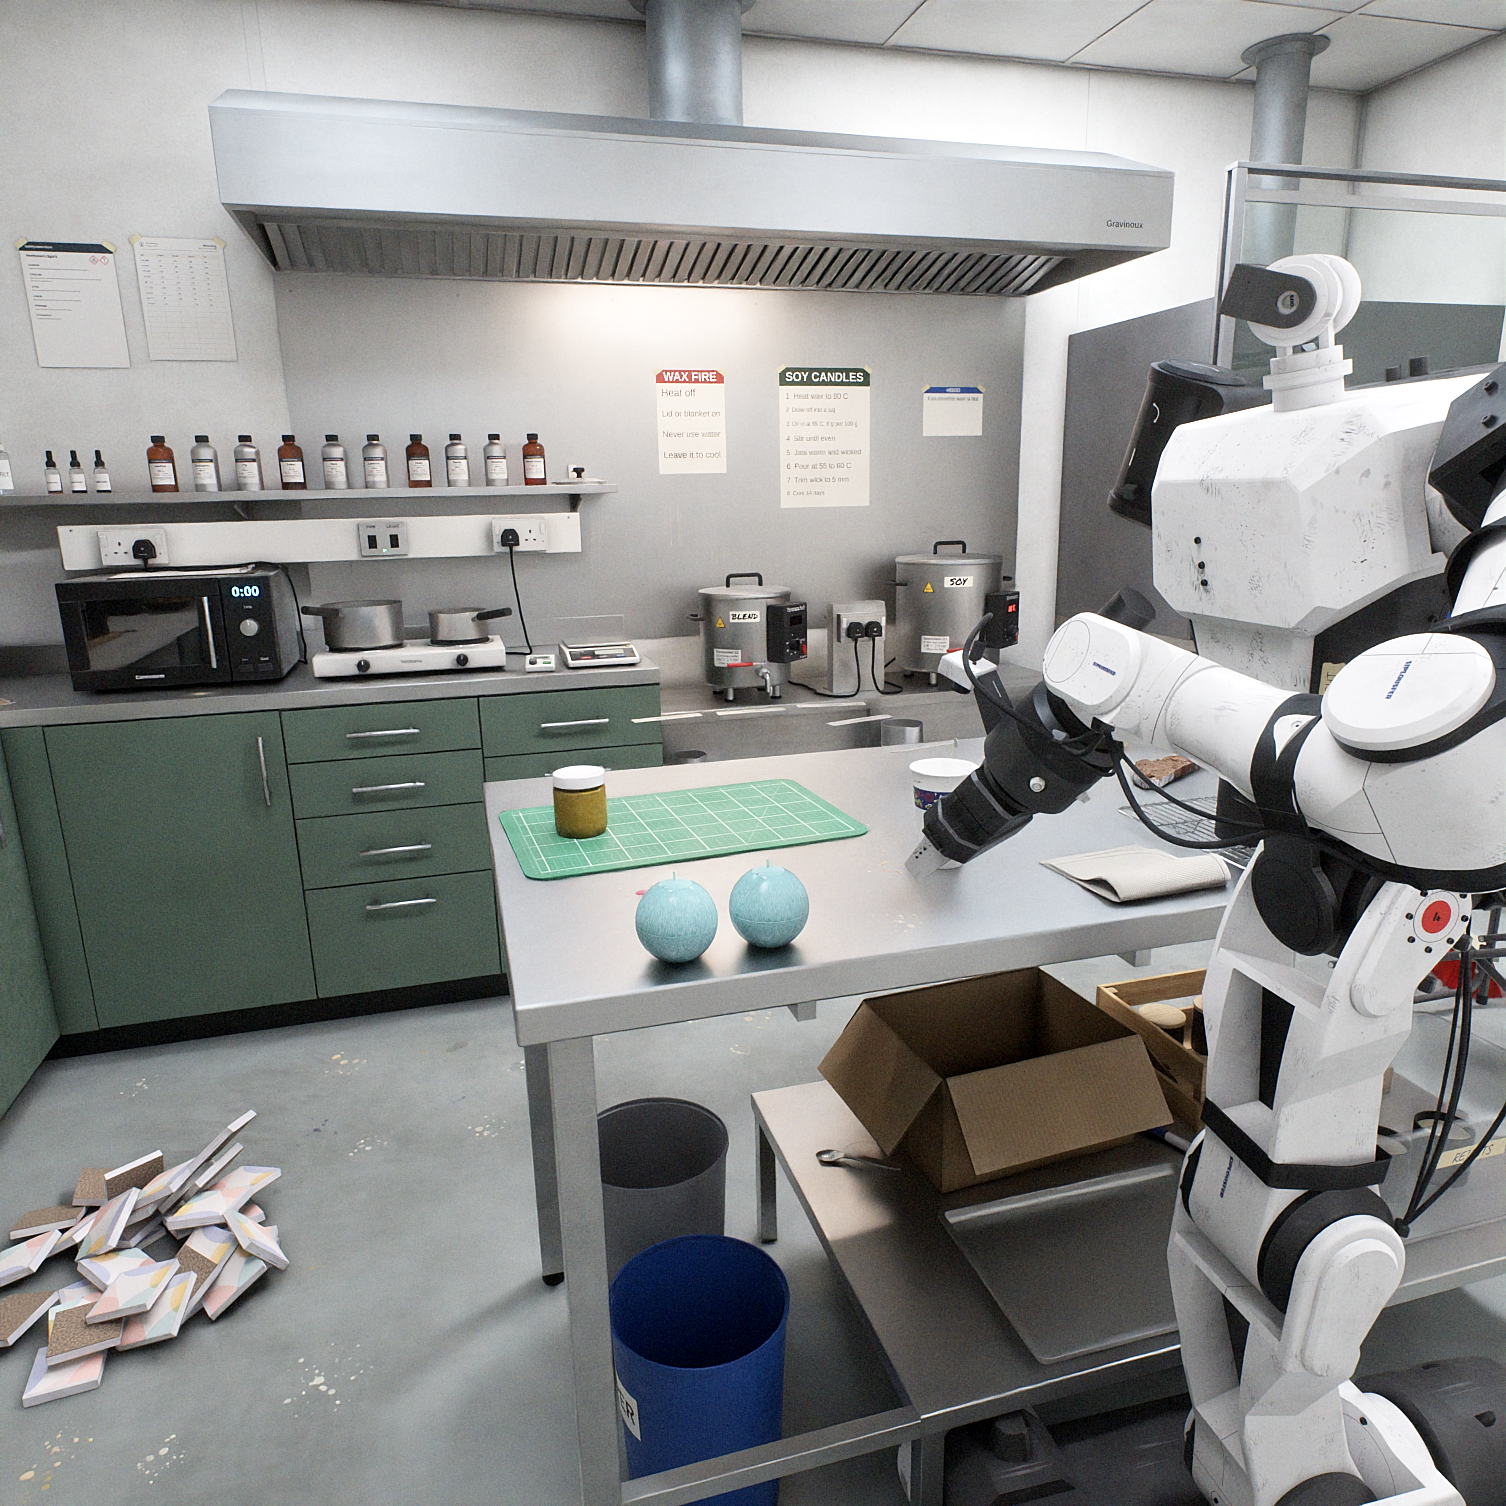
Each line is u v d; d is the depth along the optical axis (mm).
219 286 2787
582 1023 953
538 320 3021
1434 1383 1178
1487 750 514
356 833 2639
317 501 2969
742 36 3002
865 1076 1707
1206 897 1148
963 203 2559
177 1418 1594
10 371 2706
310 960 2679
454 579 3118
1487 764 518
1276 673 854
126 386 2783
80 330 2724
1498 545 588
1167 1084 1814
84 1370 1667
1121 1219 1547
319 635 3039
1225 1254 1049
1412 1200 986
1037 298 3421
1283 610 812
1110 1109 1613
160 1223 2028
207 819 2535
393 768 2628
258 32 2686
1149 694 702
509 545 2889
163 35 2636
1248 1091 1059
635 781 1664
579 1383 1075
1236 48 3179
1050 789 827
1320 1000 951
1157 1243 1496
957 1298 1407
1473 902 944
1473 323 3052
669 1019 976
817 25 2959
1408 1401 1160
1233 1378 1149
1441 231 3346
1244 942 1047
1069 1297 1400
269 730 2528
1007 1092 1583
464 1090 2462
